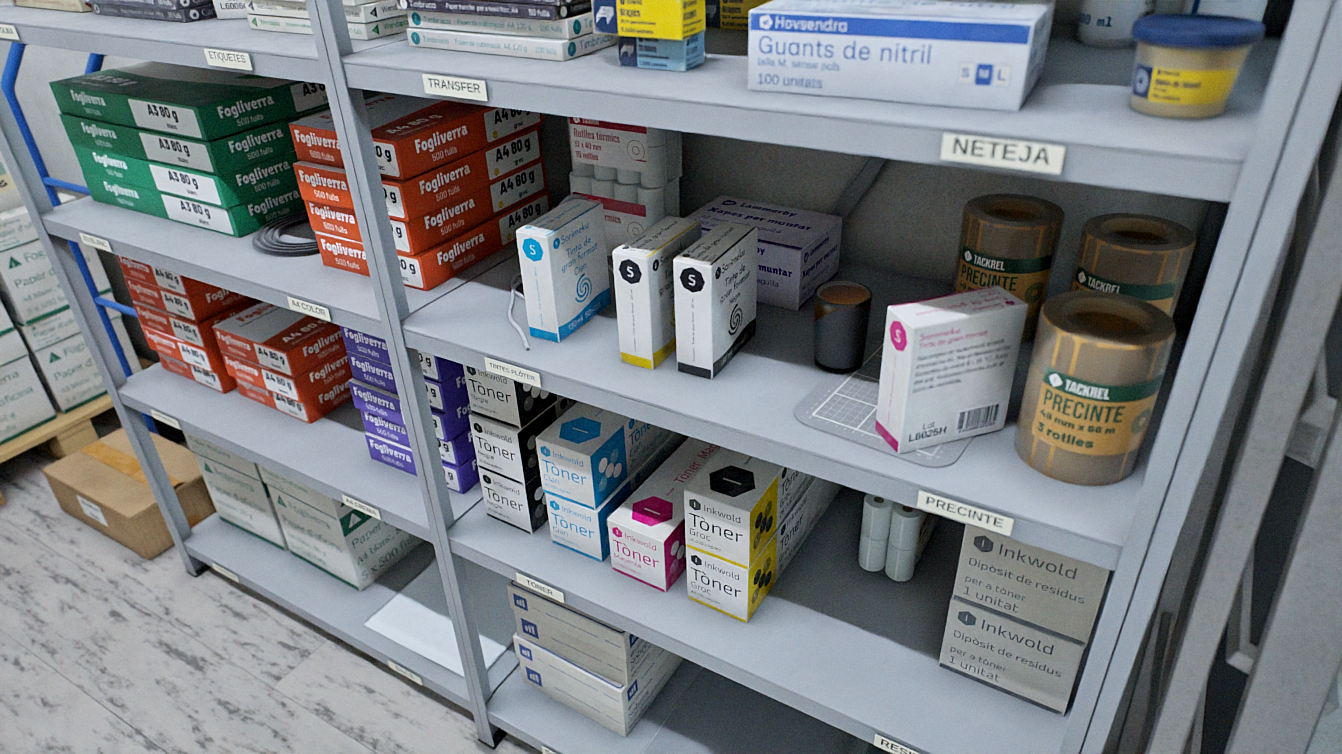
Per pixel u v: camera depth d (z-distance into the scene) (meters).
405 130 1.161
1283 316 0.611
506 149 1.300
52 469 2.153
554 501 1.255
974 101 0.688
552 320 1.067
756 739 1.466
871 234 1.230
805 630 1.143
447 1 0.949
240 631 1.854
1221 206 0.974
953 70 0.684
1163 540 0.714
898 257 1.225
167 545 2.078
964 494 0.805
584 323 1.124
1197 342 0.629
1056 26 0.957
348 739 1.616
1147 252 0.890
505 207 1.336
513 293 1.193
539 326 1.083
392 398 1.380
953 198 1.145
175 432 2.432
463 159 1.226
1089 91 0.721
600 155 1.228
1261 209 0.571
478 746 1.592
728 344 1.010
